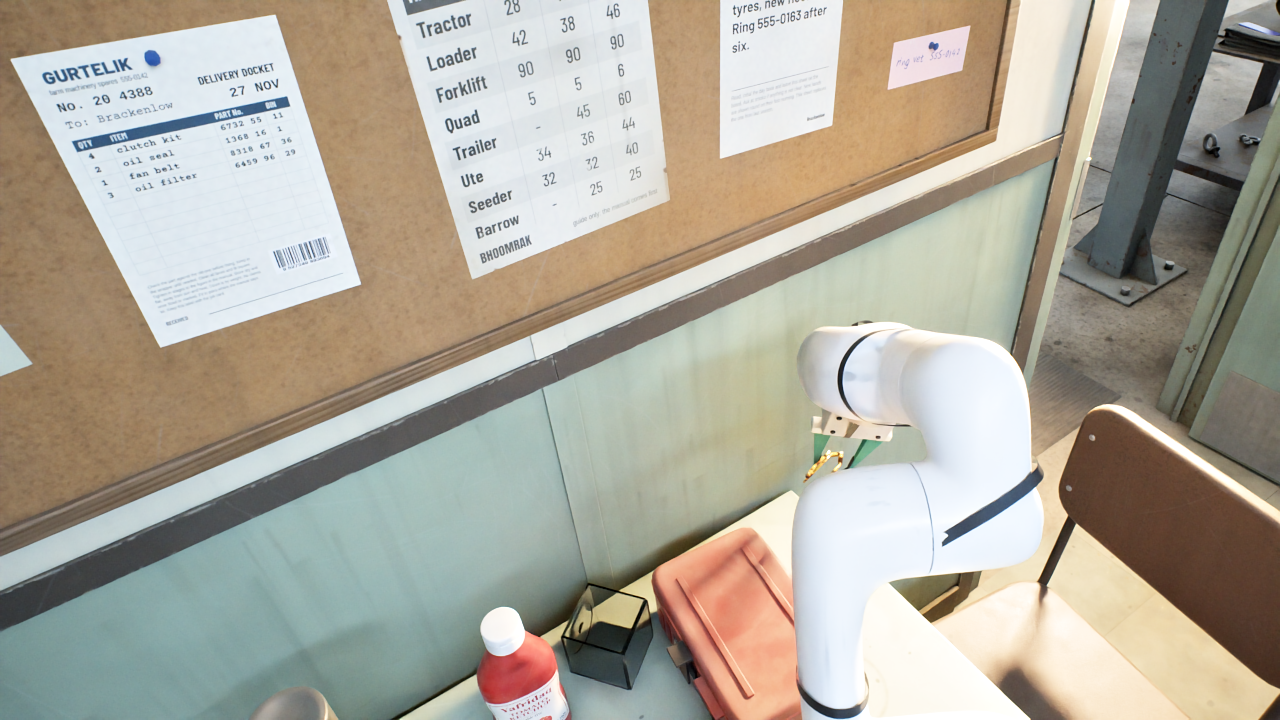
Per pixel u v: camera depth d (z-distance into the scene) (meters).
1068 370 2.412
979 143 1.007
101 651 0.698
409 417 0.751
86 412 0.584
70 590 0.650
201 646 0.752
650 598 1.036
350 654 0.863
